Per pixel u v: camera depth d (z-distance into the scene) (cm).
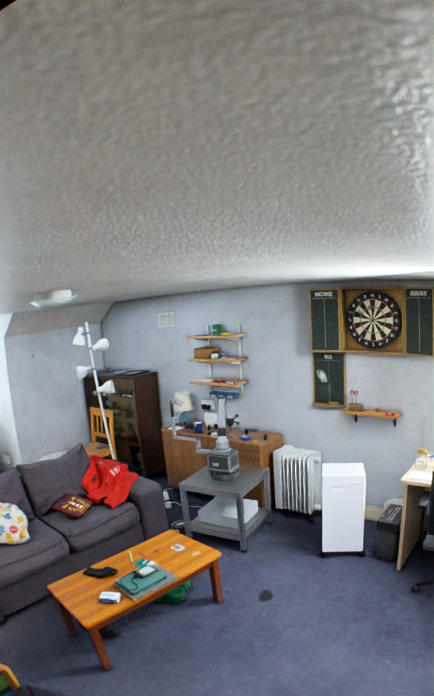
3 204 47.2
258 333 399.1
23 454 439.0
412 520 311.8
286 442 410.9
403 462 354.5
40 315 417.8
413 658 211.5
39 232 70.1
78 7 13.2
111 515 312.8
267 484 373.4
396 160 47.1
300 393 390.9
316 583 293.8
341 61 23.5
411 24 17.5
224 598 279.5
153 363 480.6
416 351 317.2
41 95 22.4
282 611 264.6
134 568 247.7
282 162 49.1
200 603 273.6
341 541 321.3
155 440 486.9
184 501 347.0
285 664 216.4
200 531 349.2
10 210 51.0
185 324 442.7
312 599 275.8
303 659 219.8
